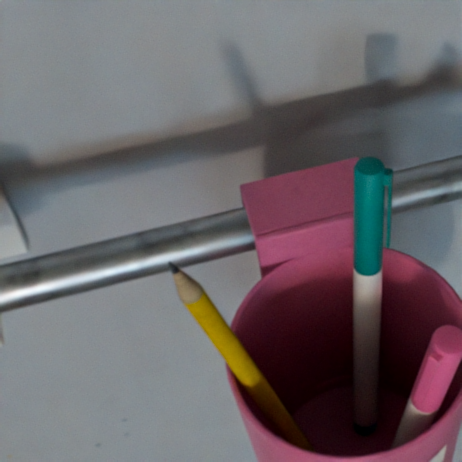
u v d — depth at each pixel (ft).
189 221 1.302
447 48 1.458
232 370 1.204
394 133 1.552
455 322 1.324
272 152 1.500
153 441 1.974
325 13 1.343
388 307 1.422
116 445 1.943
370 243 1.270
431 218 1.735
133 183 1.458
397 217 1.704
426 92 1.509
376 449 1.529
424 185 1.348
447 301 1.323
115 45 1.275
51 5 1.206
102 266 1.263
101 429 1.887
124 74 1.312
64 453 1.907
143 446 1.975
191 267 1.632
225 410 1.973
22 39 1.227
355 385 1.457
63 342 1.669
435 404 1.194
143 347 1.746
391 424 1.552
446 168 1.359
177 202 1.514
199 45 1.316
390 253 1.334
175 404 1.904
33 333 1.629
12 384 1.707
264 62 1.371
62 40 1.246
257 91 1.404
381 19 1.380
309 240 1.304
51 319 1.617
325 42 1.379
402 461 1.211
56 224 1.469
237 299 1.730
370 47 1.411
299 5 1.320
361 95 1.472
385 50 1.423
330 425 1.547
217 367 1.859
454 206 1.731
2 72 1.252
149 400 1.868
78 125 1.350
